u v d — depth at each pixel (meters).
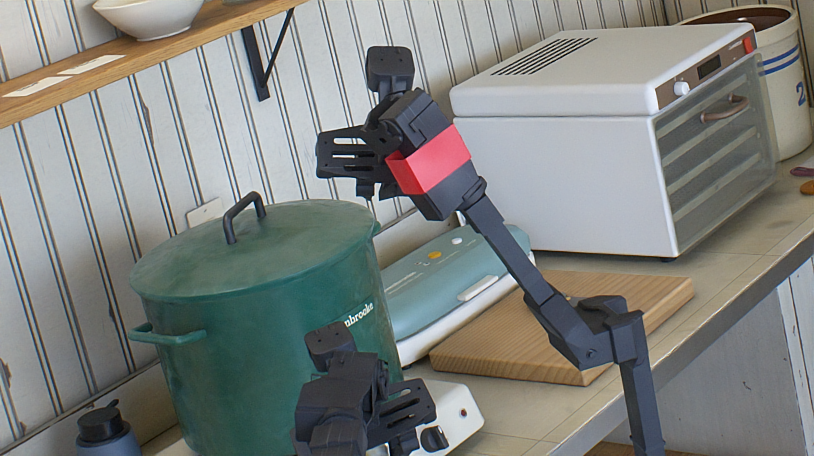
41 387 2.252
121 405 2.333
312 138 2.678
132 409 2.348
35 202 2.264
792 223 2.676
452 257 2.571
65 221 2.298
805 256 2.602
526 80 2.716
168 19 2.274
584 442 2.134
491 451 2.118
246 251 2.030
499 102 2.714
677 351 2.309
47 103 2.079
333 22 2.728
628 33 2.884
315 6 2.697
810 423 2.665
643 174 2.579
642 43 2.792
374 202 2.782
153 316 2.040
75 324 2.303
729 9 3.155
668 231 2.582
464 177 1.645
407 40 2.865
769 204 2.786
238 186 2.551
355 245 2.037
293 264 1.988
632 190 2.601
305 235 2.052
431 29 2.914
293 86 2.651
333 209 2.145
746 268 2.534
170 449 2.147
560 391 2.250
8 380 2.212
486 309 2.548
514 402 2.247
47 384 2.263
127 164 2.388
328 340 1.761
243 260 2.010
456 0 2.970
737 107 2.635
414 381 1.762
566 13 3.221
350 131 1.730
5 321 2.214
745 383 2.689
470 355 2.357
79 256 2.314
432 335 2.450
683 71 2.600
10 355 2.217
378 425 1.726
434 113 1.633
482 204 1.650
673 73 2.584
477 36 3.010
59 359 2.278
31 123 2.263
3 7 2.237
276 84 2.624
